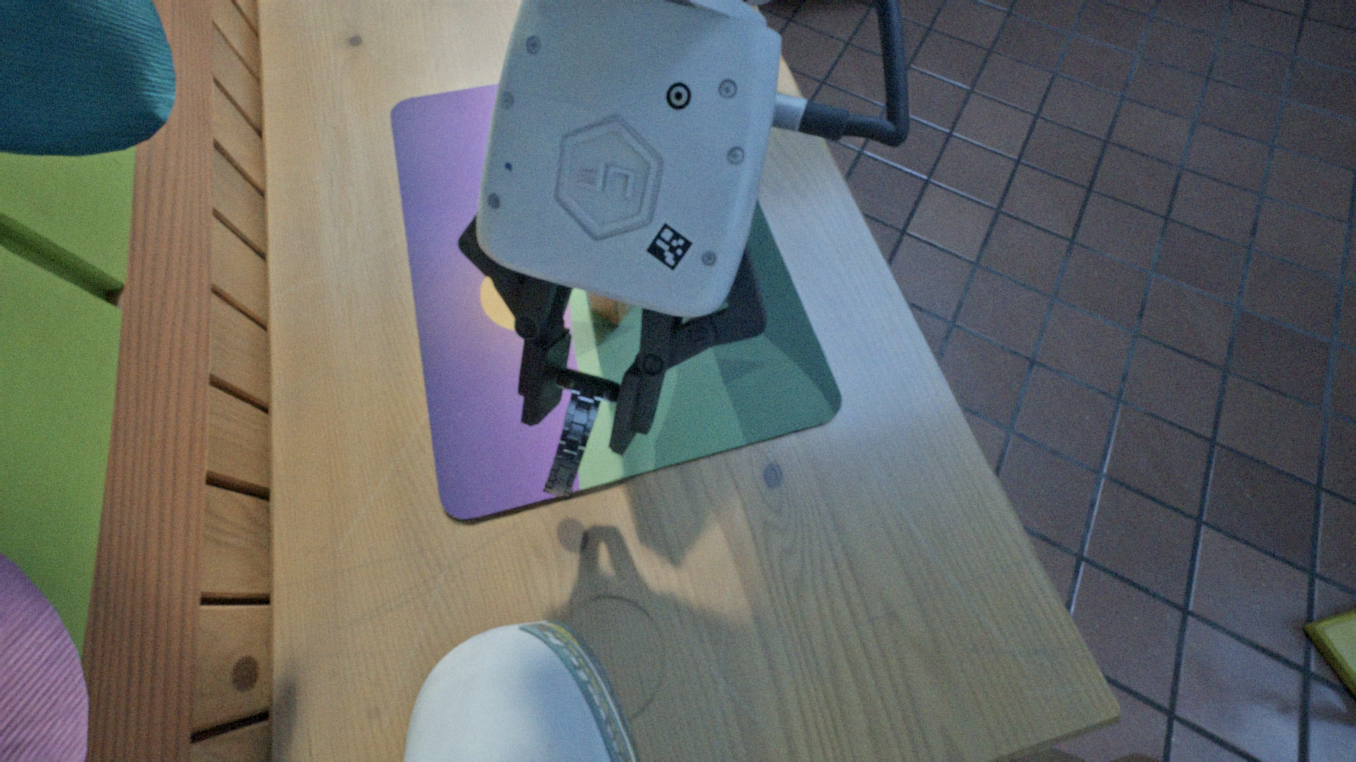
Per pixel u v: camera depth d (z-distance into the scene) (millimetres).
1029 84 1742
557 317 251
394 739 264
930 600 296
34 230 218
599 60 183
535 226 206
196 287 296
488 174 205
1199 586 1176
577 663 207
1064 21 1859
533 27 186
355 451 316
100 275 242
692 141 185
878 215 1523
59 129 174
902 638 288
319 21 449
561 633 232
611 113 187
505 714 148
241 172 373
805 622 290
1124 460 1276
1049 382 1346
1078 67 1777
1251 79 1771
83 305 229
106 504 216
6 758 124
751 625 288
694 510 310
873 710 275
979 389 1332
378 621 283
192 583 246
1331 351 1407
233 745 248
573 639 242
